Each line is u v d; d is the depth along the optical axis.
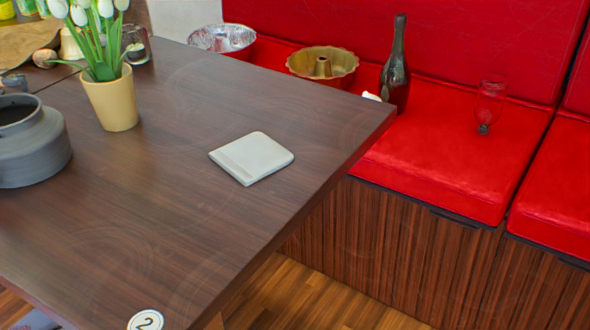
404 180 1.416
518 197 1.282
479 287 1.587
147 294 0.643
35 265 0.685
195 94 1.031
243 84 1.060
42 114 0.819
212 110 0.982
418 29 1.699
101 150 0.887
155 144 0.898
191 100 1.013
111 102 0.888
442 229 1.540
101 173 0.837
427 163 1.390
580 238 1.215
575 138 1.465
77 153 0.881
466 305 1.662
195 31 1.920
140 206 0.772
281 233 0.734
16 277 0.670
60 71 1.119
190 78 1.084
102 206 0.774
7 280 0.671
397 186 1.442
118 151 0.883
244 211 0.758
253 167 0.825
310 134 0.912
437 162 1.392
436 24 1.659
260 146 0.865
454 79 1.709
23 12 1.366
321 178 0.814
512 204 1.281
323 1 1.844
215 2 2.399
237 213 0.755
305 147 0.882
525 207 1.259
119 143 0.902
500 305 1.580
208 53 1.176
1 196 0.797
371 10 1.759
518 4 1.506
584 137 1.468
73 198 0.790
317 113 0.967
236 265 0.676
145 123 0.951
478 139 1.471
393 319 1.849
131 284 0.656
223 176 0.824
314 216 1.846
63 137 0.833
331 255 1.917
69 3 1.272
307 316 1.866
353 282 1.933
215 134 0.918
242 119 0.956
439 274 1.653
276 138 0.905
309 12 1.896
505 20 1.543
